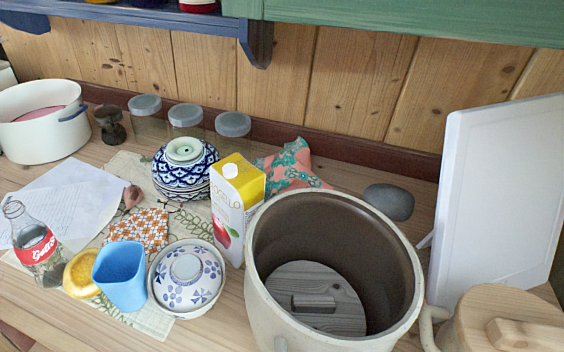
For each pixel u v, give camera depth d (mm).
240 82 741
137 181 679
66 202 626
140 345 419
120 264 462
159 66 811
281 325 306
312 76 664
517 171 392
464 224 393
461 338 316
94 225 580
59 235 562
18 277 500
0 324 938
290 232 472
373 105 646
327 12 277
